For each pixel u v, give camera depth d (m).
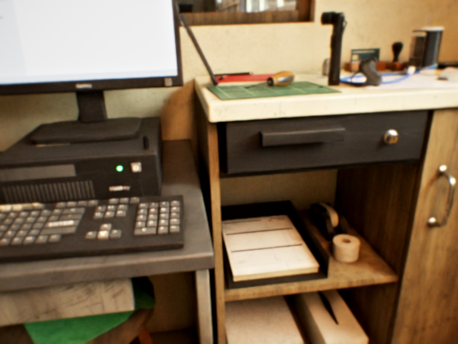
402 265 0.916
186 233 0.606
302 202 1.279
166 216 0.612
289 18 1.087
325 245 1.076
